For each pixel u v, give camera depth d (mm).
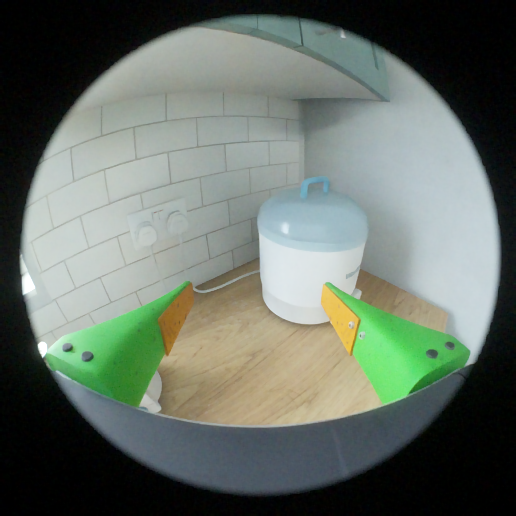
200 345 433
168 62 179
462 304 417
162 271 521
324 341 435
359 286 588
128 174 377
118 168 355
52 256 298
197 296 573
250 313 519
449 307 460
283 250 403
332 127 587
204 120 438
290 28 139
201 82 317
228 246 638
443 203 409
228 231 618
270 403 317
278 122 579
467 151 285
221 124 471
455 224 395
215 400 321
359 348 71
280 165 652
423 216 474
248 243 686
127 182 382
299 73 284
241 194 600
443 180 385
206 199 534
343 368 369
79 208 322
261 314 515
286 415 294
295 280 418
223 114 461
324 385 341
